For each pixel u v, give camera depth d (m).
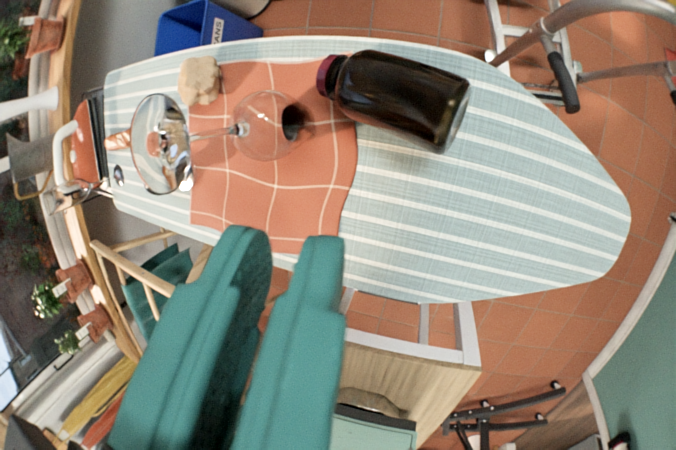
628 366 0.832
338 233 0.392
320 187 0.371
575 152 0.247
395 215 0.356
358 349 0.464
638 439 0.410
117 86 0.412
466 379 0.425
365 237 0.382
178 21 0.824
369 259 0.394
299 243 0.418
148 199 0.499
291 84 0.324
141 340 1.109
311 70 0.310
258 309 0.080
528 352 1.352
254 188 0.403
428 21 0.887
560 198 0.276
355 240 0.388
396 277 0.393
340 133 0.334
